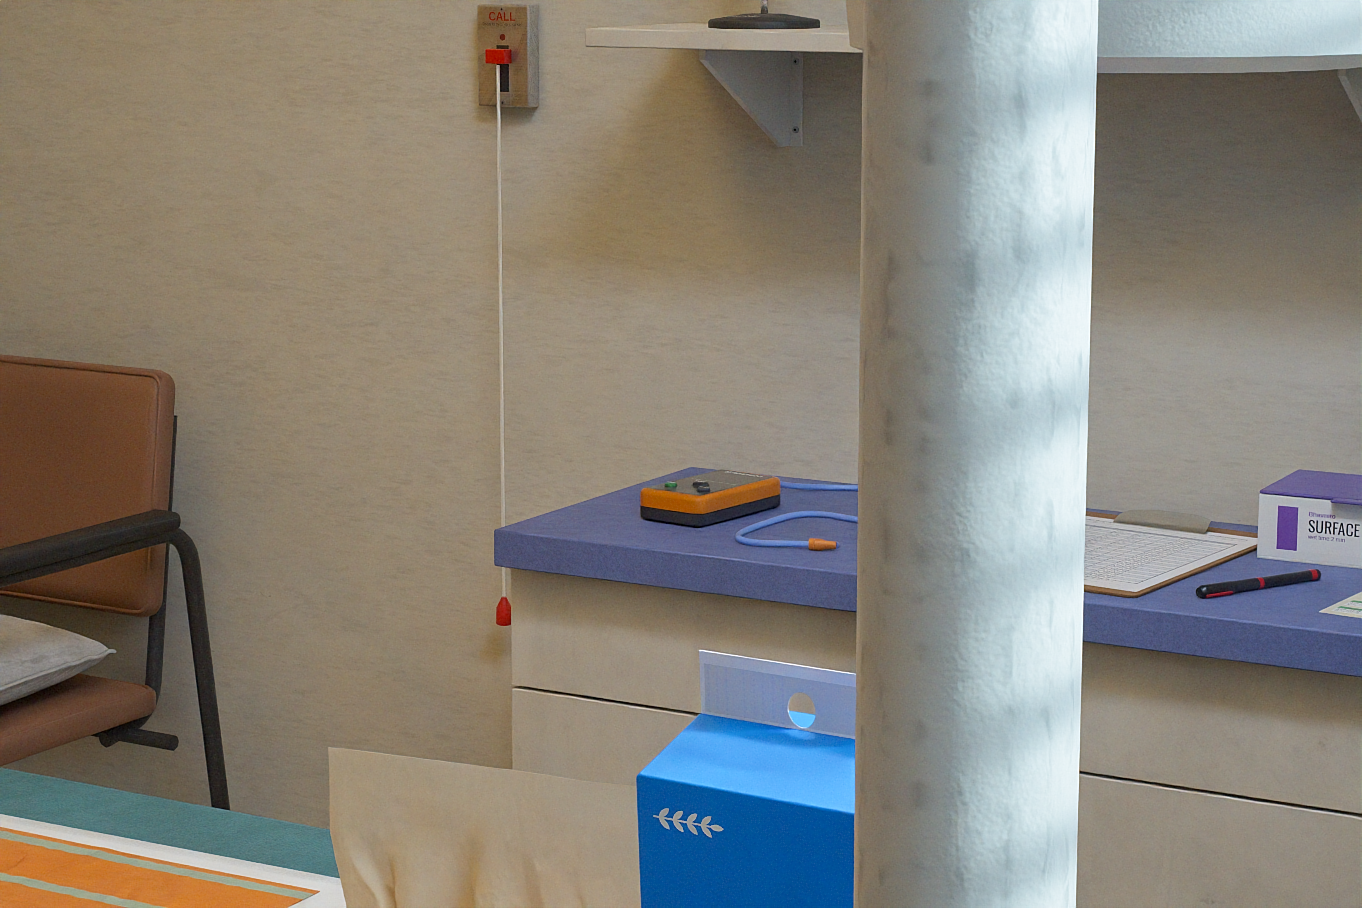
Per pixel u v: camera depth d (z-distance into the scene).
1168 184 2.884
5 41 3.620
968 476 0.389
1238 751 2.541
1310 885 2.527
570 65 3.211
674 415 3.214
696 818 1.037
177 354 3.559
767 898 1.027
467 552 3.385
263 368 3.495
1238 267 2.860
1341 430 2.833
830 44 2.802
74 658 3.384
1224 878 2.566
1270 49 0.640
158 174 3.530
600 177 3.214
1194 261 2.882
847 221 3.069
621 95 3.185
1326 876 2.518
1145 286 2.912
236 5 3.431
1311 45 0.644
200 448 3.563
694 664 2.811
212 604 3.592
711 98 3.129
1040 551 0.394
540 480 3.317
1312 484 2.754
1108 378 2.948
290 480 3.500
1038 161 0.383
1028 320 0.387
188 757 3.651
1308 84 2.797
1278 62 0.646
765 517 2.929
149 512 3.370
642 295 3.211
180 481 3.588
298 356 3.465
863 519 0.402
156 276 3.556
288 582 3.526
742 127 3.115
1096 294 2.940
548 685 2.901
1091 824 2.623
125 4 3.515
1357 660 2.445
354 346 3.421
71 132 3.589
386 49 3.332
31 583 3.541
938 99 0.382
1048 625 0.396
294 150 3.421
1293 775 2.519
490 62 3.217
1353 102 2.633
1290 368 2.850
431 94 3.311
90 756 3.735
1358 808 2.494
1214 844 2.566
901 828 0.402
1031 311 0.387
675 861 1.046
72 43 3.566
